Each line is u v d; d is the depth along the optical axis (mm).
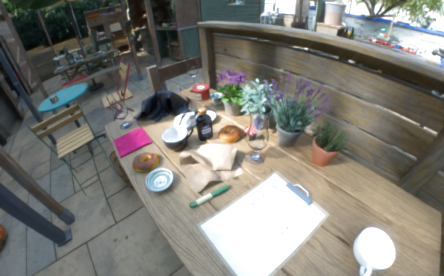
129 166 645
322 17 1863
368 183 515
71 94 1541
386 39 2767
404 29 3079
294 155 648
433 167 407
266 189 539
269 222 455
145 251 1082
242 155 665
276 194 522
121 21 5921
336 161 607
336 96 660
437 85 353
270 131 765
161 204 519
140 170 607
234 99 787
